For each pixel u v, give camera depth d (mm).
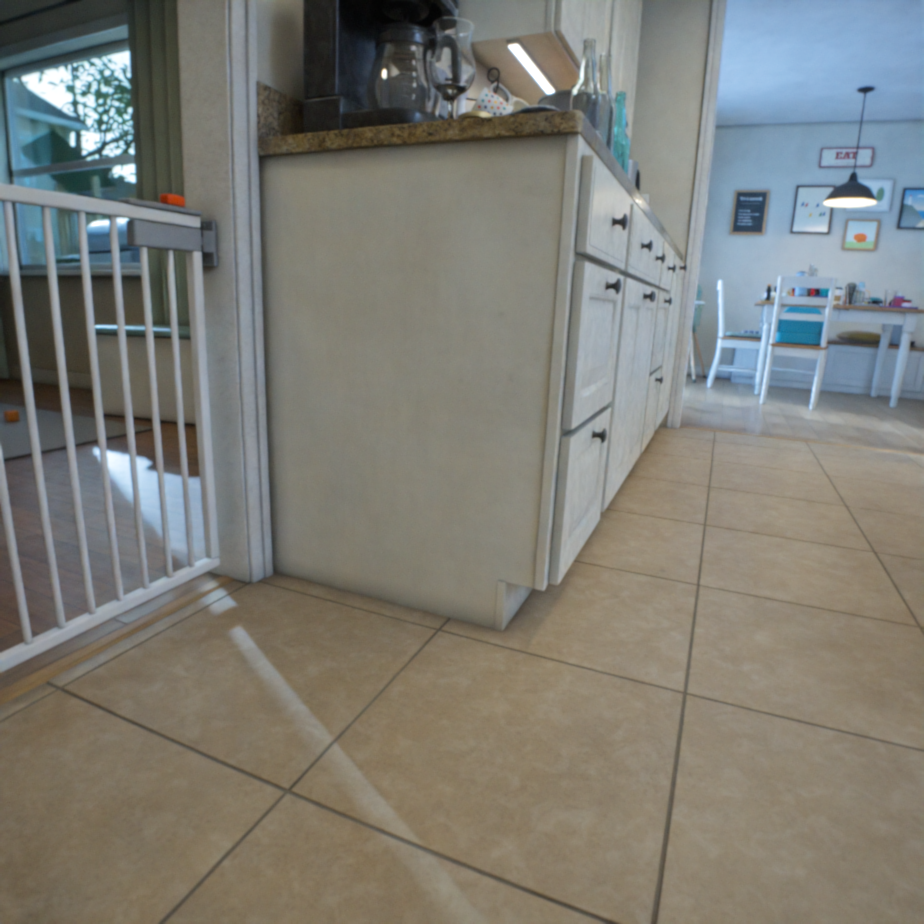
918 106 4769
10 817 690
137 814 711
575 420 1077
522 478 1090
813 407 4265
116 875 630
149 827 694
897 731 909
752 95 4858
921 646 1159
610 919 610
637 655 1107
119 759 797
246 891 624
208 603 1228
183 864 650
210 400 1253
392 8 1095
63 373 930
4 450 2270
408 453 1173
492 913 613
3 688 919
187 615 1177
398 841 697
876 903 626
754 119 5458
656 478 2306
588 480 1285
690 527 1788
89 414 3073
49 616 1145
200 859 657
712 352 6198
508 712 937
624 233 1283
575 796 774
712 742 882
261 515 1318
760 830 725
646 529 1758
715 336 6154
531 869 667
